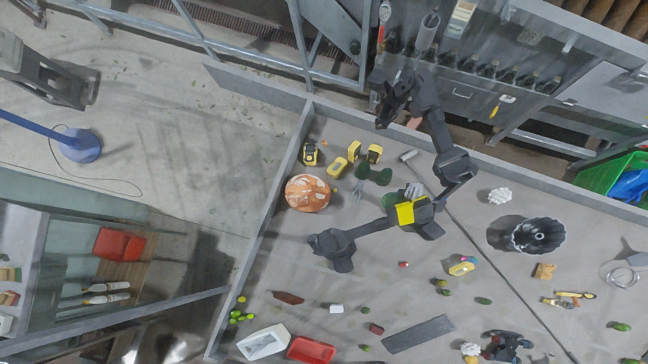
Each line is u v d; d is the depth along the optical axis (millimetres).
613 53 831
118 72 1539
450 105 1287
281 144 1585
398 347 1069
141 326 1641
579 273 982
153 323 1749
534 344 1052
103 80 1554
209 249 1749
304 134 907
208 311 1849
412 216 469
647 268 967
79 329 430
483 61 1024
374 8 946
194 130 1591
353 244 989
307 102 837
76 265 1421
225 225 1709
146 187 1679
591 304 1006
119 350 1630
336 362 1112
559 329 1034
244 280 1039
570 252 967
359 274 1023
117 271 1542
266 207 916
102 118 1600
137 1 1464
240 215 1690
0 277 909
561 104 1088
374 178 943
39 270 983
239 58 1495
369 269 1017
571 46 841
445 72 1092
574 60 919
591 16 932
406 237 983
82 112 1598
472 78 1084
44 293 1039
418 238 982
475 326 1047
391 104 546
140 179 1670
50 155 1664
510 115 1239
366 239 992
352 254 997
